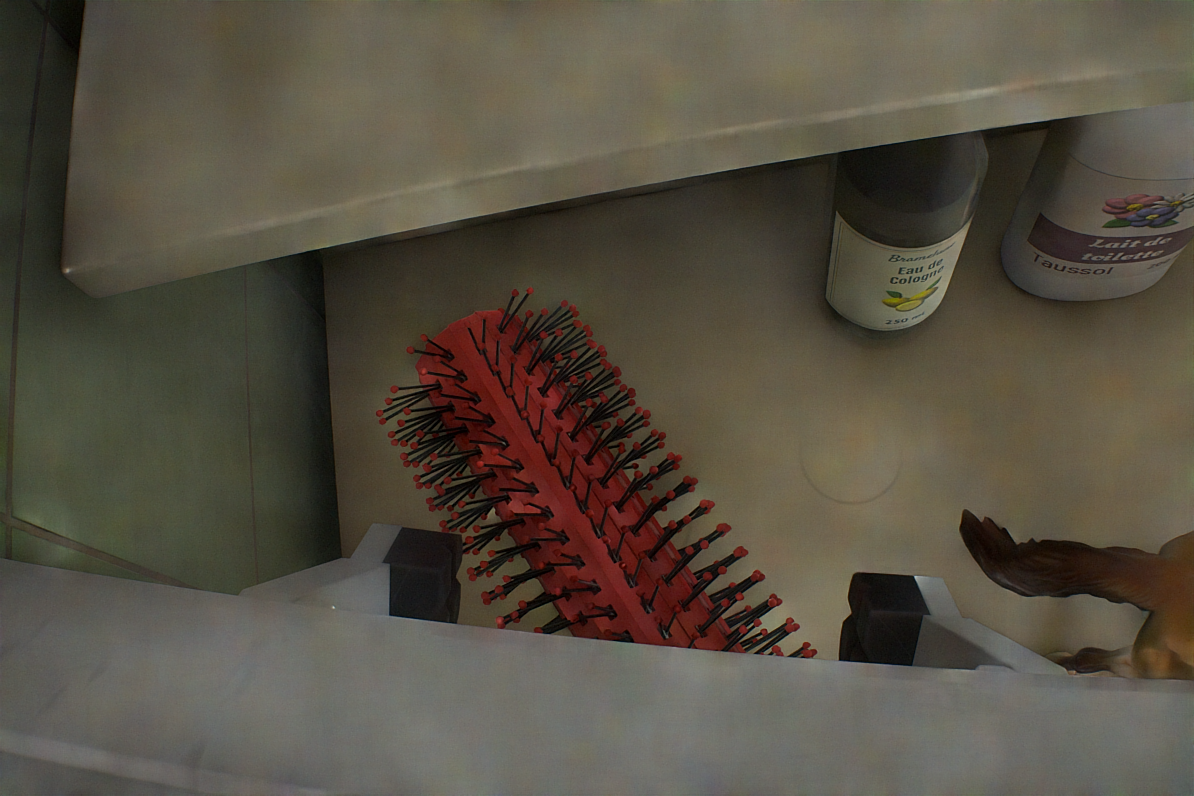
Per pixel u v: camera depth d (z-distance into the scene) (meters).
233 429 0.396
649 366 0.462
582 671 0.126
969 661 0.156
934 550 0.423
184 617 0.129
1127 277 0.420
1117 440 0.425
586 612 0.183
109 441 0.305
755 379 0.454
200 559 0.350
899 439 0.438
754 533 0.435
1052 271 0.421
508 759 0.109
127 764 0.102
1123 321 0.440
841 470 0.438
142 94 0.282
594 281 0.477
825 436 0.443
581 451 0.194
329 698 0.116
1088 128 0.333
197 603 0.132
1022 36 0.251
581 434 0.197
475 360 0.200
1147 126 0.321
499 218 0.488
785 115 0.253
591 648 0.132
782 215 0.475
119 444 0.310
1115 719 0.121
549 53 0.267
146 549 0.315
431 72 0.270
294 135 0.269
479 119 0.263
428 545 0.177
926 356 0.447
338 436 0.471
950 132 0.263
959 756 0.114
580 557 0.186
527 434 0.194
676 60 0.261
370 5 0.279
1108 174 0.348
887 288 0.392
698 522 0.439
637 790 0.106
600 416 0.200
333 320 0.488
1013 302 0.449
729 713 0.120
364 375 0.478
